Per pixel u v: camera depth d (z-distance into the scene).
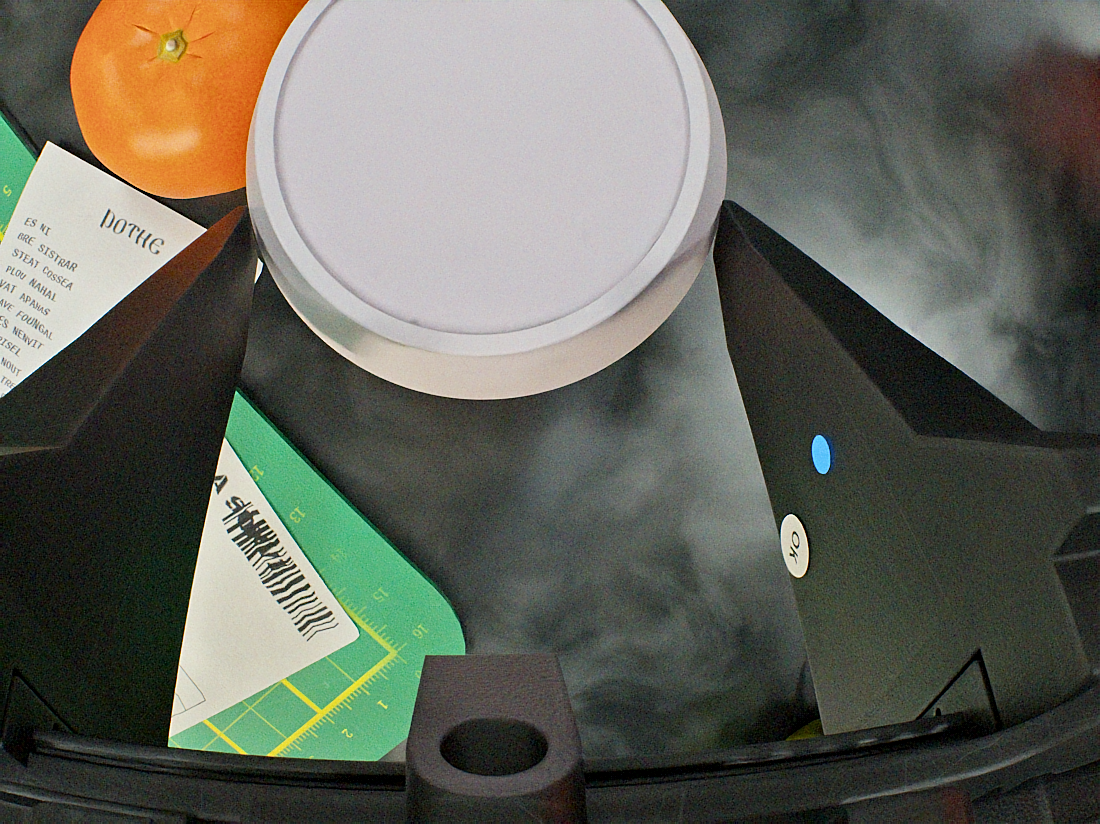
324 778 0.065
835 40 0.175
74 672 0.075
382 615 0.191
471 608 0.195
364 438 0.184
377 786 0.066
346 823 0.051
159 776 0.063
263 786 0.063
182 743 0.194
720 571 0.199
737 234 0.116
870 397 0.086
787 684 0.208
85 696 0.077
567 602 0.197
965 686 0.069
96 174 0.163
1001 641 0.064
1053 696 0.055
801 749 0.067
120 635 0.086
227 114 0.134
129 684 0.087
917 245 0.187
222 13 0.129
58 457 0.072
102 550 0.081
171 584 0.099
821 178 0.181
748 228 0.115
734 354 0.121
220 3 0.128
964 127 0.182
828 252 0.185
